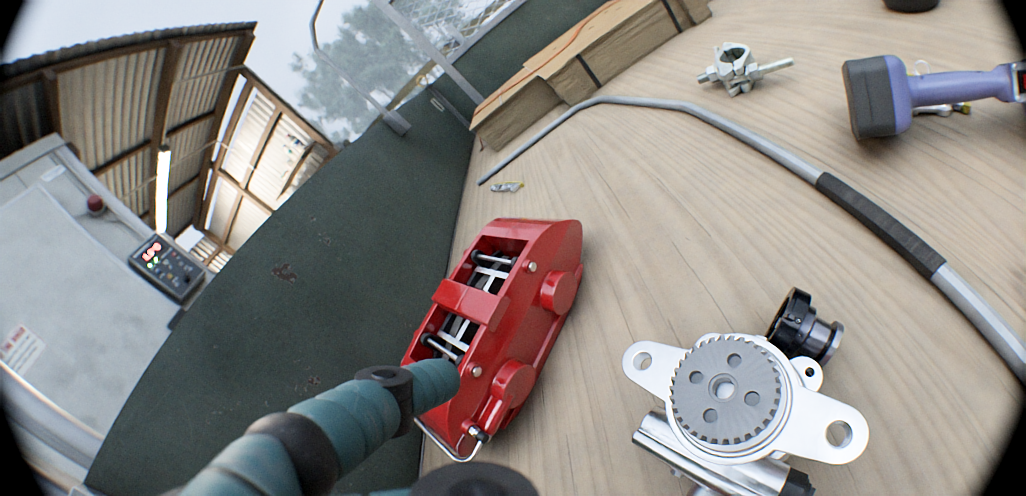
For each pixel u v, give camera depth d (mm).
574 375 245
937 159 96
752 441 71
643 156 377
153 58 904
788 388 77
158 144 1294
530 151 673
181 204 2207
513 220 324
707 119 314
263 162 2346
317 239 352
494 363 230
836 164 172
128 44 670
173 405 125
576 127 589
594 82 638
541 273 267
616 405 200
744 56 280
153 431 101
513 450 227
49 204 358
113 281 552
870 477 59
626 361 137
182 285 823
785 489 60
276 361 226
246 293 235
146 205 1590
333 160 457
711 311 197
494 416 212
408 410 66
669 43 559
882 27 166
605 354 239
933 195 94
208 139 2035
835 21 233
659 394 114
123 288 581
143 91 981
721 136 295
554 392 245
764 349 93
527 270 254
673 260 251
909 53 131
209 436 136
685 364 96
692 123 346
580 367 246
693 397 86
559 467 191
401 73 37664
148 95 1036
